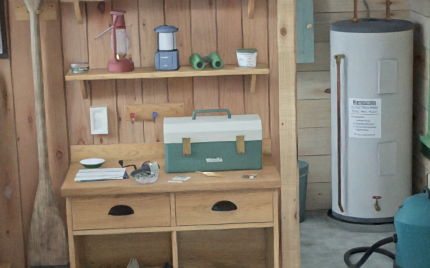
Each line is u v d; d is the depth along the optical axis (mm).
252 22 4870
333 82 6973
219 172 4664
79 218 4515
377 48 6745
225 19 4858
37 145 4922
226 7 4847
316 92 7350
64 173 4960
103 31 4830
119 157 4941
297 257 5116
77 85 4875
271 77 4932
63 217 4955
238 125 4662
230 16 4857
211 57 4796
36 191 4969
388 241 6029
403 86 6868
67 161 4949
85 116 4909
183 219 4549
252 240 5073
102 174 4659
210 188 4501
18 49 4820
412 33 6889
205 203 4540
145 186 4478
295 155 5005
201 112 4725
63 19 4805
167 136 4631
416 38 7113
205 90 4923
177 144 4642
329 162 7465
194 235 5047
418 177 7223
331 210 7384
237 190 4538
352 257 6497
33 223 4907
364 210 6989
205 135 4643
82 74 4691
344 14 7246
